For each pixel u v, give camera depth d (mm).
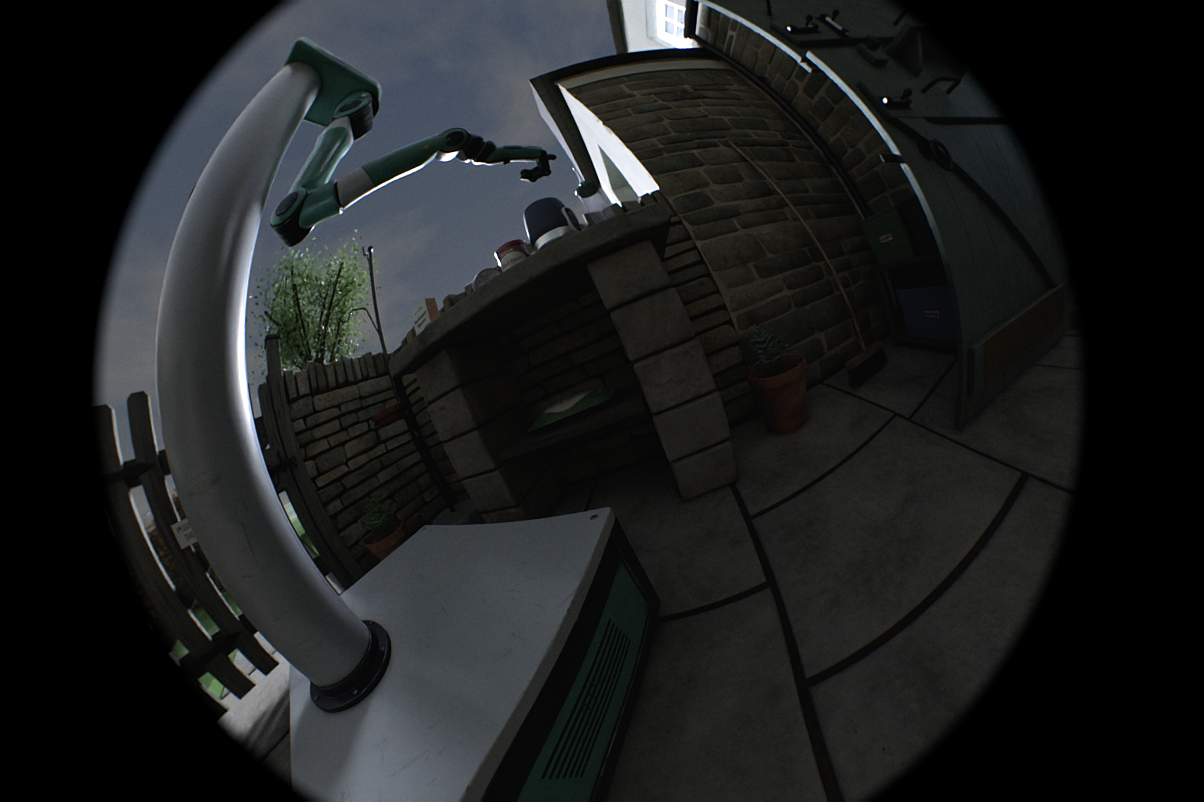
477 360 960
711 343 1033
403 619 161
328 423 785
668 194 933
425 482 1303
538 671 105
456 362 836
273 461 364
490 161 369
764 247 898
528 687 86
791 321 930
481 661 113
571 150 1847
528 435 969
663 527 674
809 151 597
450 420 838
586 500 1037
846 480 386
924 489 136
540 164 444
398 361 767
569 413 855
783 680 91
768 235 871
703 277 993
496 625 165
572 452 1232
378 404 1168
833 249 775
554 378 1183
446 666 99
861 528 239
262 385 368
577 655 146
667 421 707
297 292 2785
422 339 730
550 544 298
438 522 1061
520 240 734
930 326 297
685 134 805
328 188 153
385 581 251
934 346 310
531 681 93
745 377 1047
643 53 523
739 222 896
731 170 818
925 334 344
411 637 131
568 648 145
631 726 114
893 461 277
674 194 928
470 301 677
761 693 91
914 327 414
